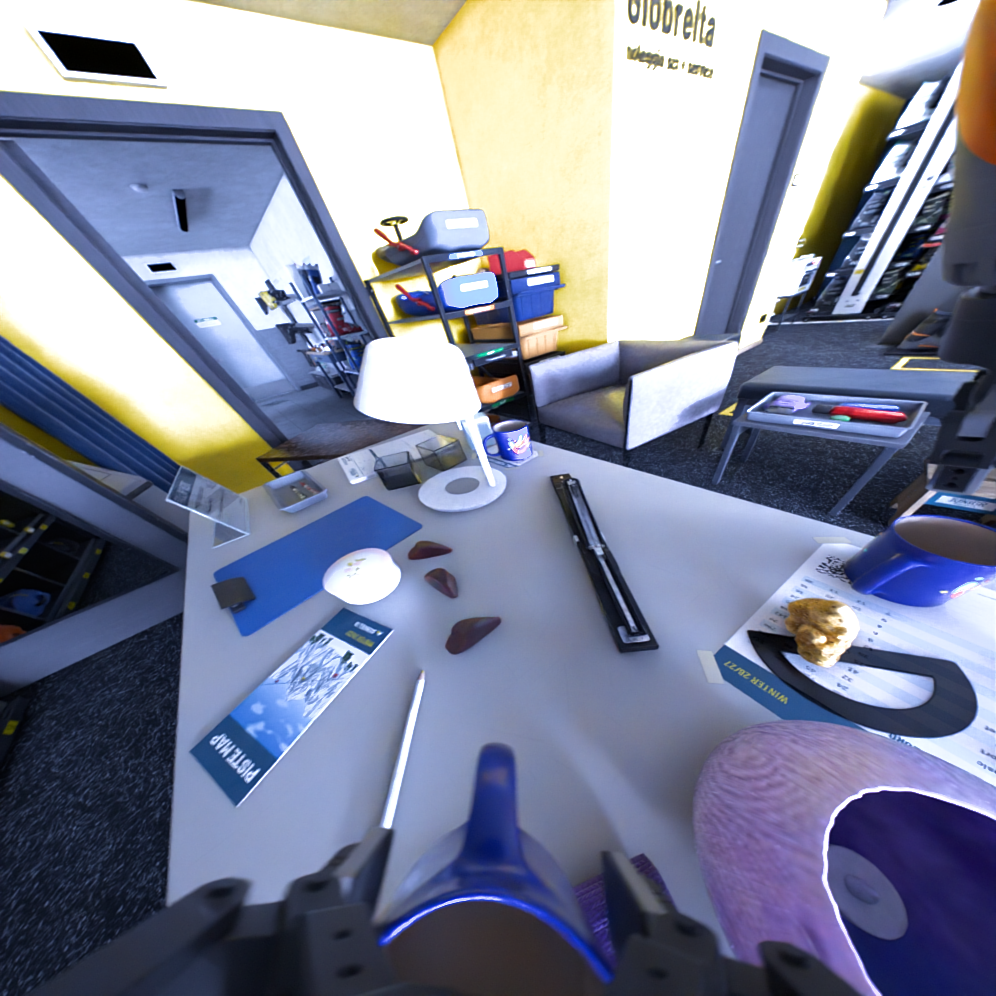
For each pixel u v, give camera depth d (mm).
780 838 149
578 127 1454
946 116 2643
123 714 1045
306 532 634
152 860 730
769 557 411
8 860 773
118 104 1235
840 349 2962
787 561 402
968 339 184
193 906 65
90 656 1278
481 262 2350
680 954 57
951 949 173
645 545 463
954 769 164
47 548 984
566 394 1807
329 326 3368
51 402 1262
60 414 1281
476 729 301
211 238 3980
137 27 1188
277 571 545
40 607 1045
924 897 187
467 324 2280
